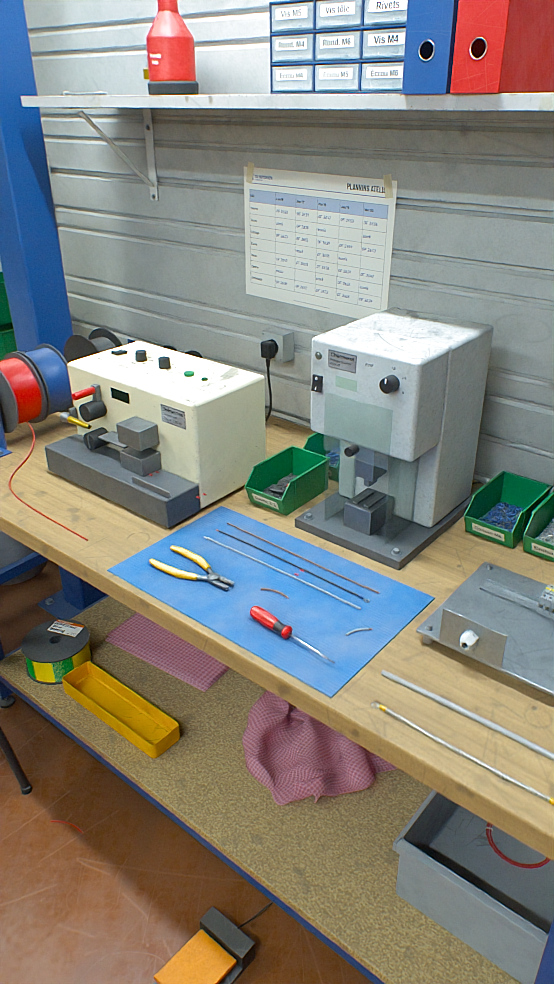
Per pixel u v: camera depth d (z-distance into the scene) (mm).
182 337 2067
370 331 1288
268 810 1595
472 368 1302
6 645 2335
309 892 1430
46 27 1945
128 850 1699
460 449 1374
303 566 1311
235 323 1912
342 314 1681
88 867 1662
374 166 1490
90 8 1817
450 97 1069
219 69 1641
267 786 1650
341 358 1237
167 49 1479
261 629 1158
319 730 1794
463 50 1027
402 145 1435
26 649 1944
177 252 1950
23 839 1726
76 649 1942
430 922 1377
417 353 1178
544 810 865
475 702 1019
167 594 1240
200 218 1850
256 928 1538
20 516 1478
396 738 963
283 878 1456
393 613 1191
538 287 1370
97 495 1553
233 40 1596
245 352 1930
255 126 1638
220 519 1458
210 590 1249
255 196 1712
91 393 1522
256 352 1904
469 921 1306
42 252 1917
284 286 1759
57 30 1930
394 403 1202
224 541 1386
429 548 1363
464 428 1358
